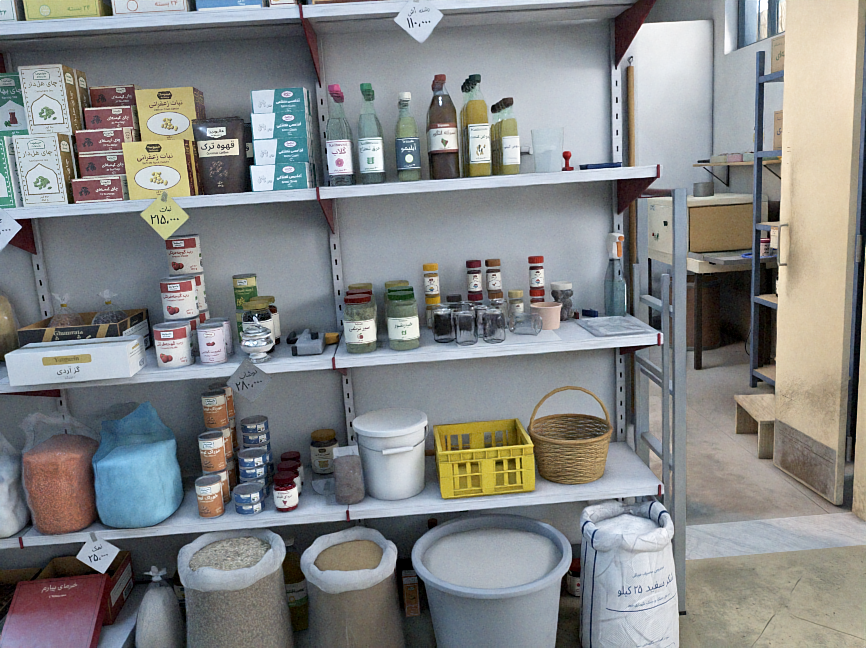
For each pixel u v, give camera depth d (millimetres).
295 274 2406
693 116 6022
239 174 1986
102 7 1892
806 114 2961
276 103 2083
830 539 2751
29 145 1936
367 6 1893
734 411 4199
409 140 1981
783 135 3126
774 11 5188
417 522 2594
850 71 2688
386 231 2393
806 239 3031
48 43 2116
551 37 2303
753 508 3031
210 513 2159
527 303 2463
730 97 5698
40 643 2144
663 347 2142
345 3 1889
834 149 2812
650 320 6025
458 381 2503
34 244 2323
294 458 2319
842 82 2736
